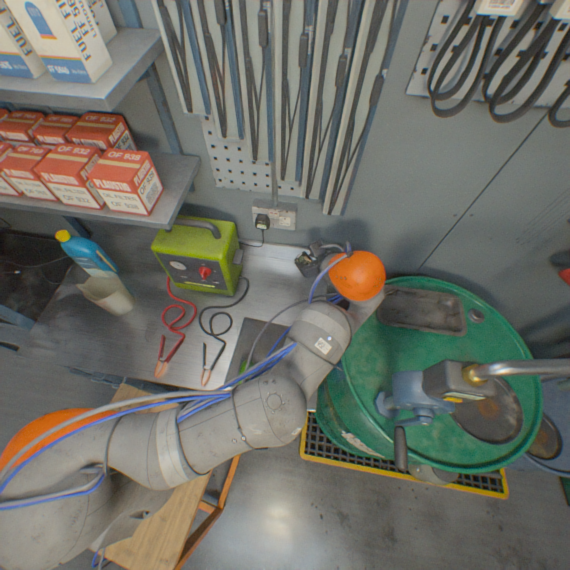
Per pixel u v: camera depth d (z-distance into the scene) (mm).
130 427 502
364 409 761
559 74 509
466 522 1435
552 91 532
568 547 1387
